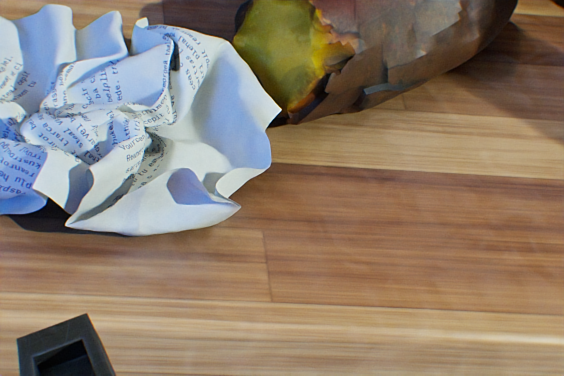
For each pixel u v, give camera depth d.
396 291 0.627
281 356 0.611
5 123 0.631
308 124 0.697
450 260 0.646
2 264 0.602
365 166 0.682
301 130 0.693
